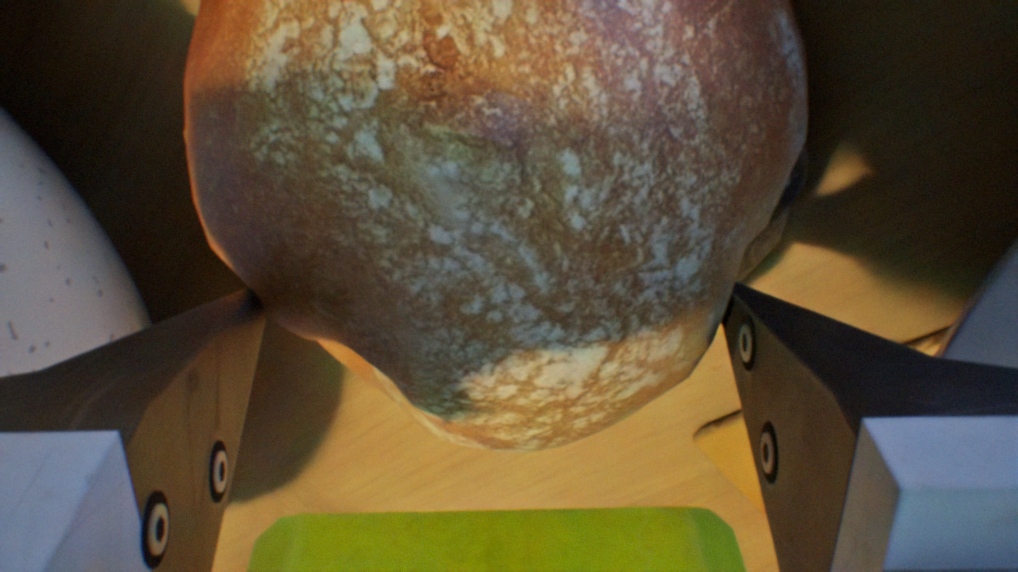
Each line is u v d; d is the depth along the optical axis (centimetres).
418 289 13.0
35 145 20.2
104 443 9.8
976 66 14.8
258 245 14.1
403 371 14.0
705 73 12.4
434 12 12.3
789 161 14.0
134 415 10.7
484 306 13.0
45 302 18.1
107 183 24.1
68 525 8.8
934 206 16.4
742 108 12.8
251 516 31.5
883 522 9.7
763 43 13.0
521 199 12.3
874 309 18.1
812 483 11.8
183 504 12.0
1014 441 9.9
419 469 26.5
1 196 18.0
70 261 19.0
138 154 23.0
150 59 21.1
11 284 17.5
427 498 27.2
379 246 12.8
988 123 15.3
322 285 13.6
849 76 15.6
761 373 14.0
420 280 13.0
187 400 12.2
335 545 6.9
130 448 10.3
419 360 13.7
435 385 14.0
